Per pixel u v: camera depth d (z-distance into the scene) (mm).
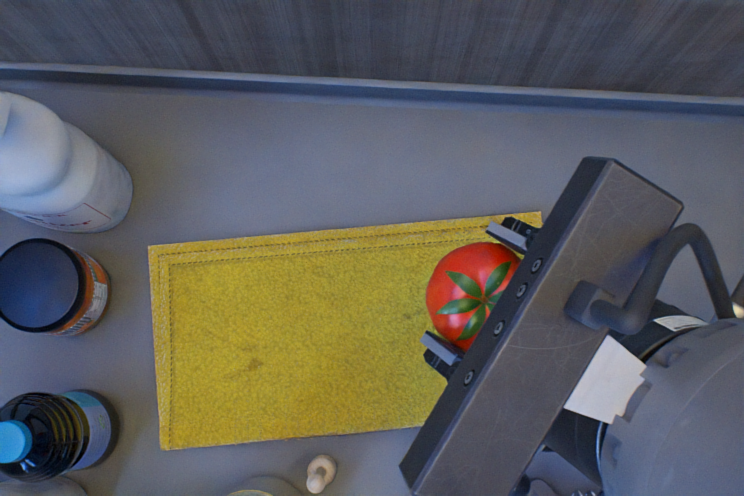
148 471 766
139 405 772
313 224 788
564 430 388
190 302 770
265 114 798
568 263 322
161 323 768
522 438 327
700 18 890
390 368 765
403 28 955
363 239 775
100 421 717
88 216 723
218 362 765
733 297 384
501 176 792
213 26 977
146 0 917
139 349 777
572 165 793
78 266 706
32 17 979
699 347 335
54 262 705
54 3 937
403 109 799
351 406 761
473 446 325
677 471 308
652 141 795
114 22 981
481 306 510
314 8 915
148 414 771
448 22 932
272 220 788
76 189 673
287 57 1061
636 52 987
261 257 774
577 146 795
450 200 790
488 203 789
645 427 328
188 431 756
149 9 940
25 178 611
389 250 774
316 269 773
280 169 793
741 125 796
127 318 780
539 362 325
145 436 769
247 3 911
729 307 371
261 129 797
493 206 789
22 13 969
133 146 796
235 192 791
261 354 767
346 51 1031
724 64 1009
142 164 794
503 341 323
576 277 323
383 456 766
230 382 763
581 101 777
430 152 794
